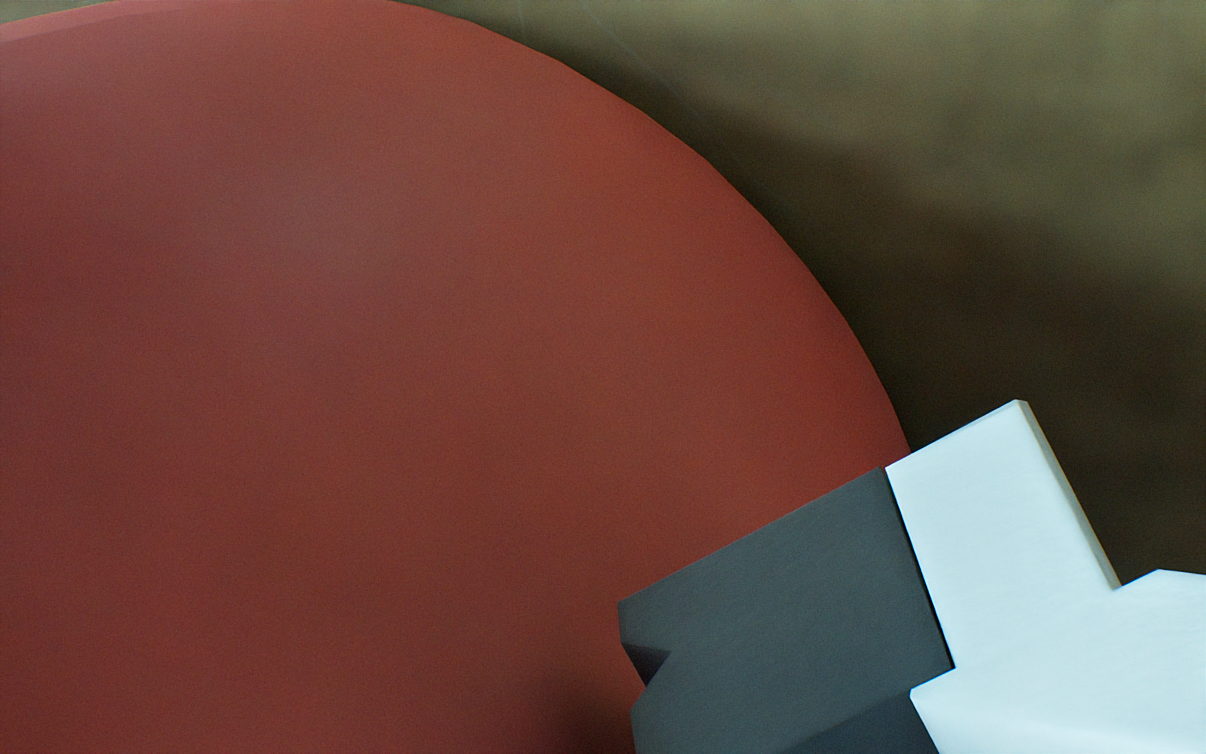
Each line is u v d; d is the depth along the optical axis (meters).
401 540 0.093
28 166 0.108
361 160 0.123
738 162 0.160
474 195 0.126
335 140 0.124
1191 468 0.159
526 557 0.099
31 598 0.077
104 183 0.109
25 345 0.092
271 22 0.143
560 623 0.097
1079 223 0.155
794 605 0.084
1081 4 0.150
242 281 0.104
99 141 0.114
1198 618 0.071
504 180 0.130
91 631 0.077
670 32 0.158
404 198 0.121
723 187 0.154
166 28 0.138
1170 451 0.159
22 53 0.128
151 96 0.122
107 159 0.112
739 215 0.152
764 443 0.128
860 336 0.162
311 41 0.140
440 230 0.120
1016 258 0.157
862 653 0.080
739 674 0.082
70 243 0.101
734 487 0.120
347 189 0.118
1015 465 0.085
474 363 0.109
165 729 0.076
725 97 0.158
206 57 0.132
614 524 0.107
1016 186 0.155
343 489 0.094
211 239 0.107
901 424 0.163
